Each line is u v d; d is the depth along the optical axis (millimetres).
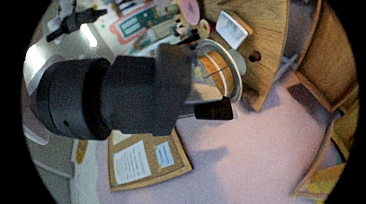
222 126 435
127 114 70
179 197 272
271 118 368
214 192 260
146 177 347
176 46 71
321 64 138
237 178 271
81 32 1423
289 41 448
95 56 2169
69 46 983
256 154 304
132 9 2745
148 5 2936
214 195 251
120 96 54
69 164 390
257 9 141
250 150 324
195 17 387
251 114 421
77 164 463
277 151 270
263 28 168
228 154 347
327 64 108
